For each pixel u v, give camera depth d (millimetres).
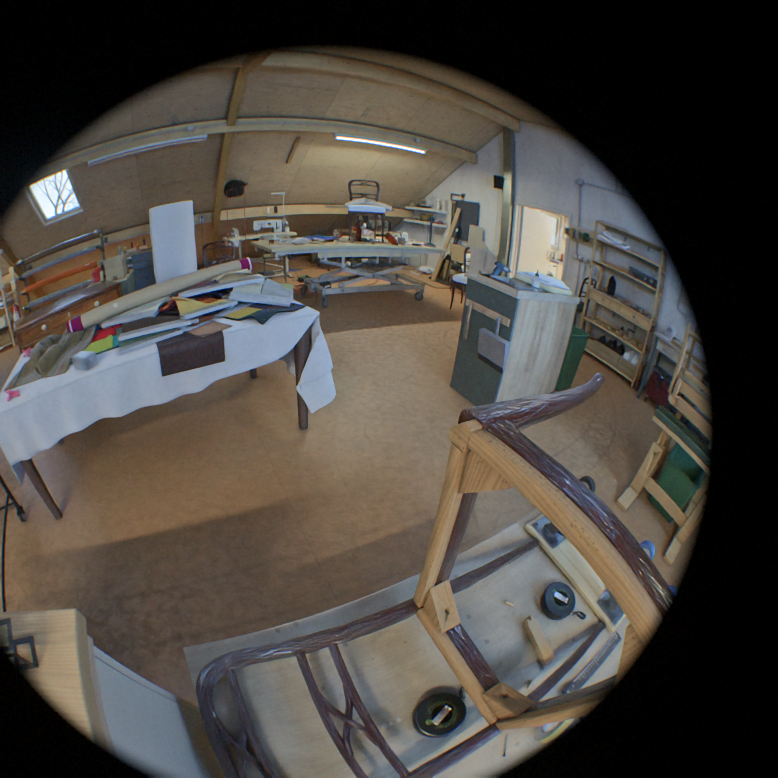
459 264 5207
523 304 1785
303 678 557
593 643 516
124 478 1754
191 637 1083
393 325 3630
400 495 1704
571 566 695
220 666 530
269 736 446
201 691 489
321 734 454
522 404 431
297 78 2286
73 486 1669
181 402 2382
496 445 360
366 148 3985
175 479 1769
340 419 2218
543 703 313
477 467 401
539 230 4241
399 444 2023
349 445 2014
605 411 2383
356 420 2211
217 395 2451
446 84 2339
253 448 1986
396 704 503
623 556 215
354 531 1530
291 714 490
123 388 1341
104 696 269
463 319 2251
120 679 342
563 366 2459
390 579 1325
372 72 2148
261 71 2054
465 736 418
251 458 1918
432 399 2426
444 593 562
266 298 1688
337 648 550
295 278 5490
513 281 1937
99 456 1894
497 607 662
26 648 238
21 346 1761
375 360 2908
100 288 2173
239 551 1430
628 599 186
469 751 335
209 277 1788
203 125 2719
